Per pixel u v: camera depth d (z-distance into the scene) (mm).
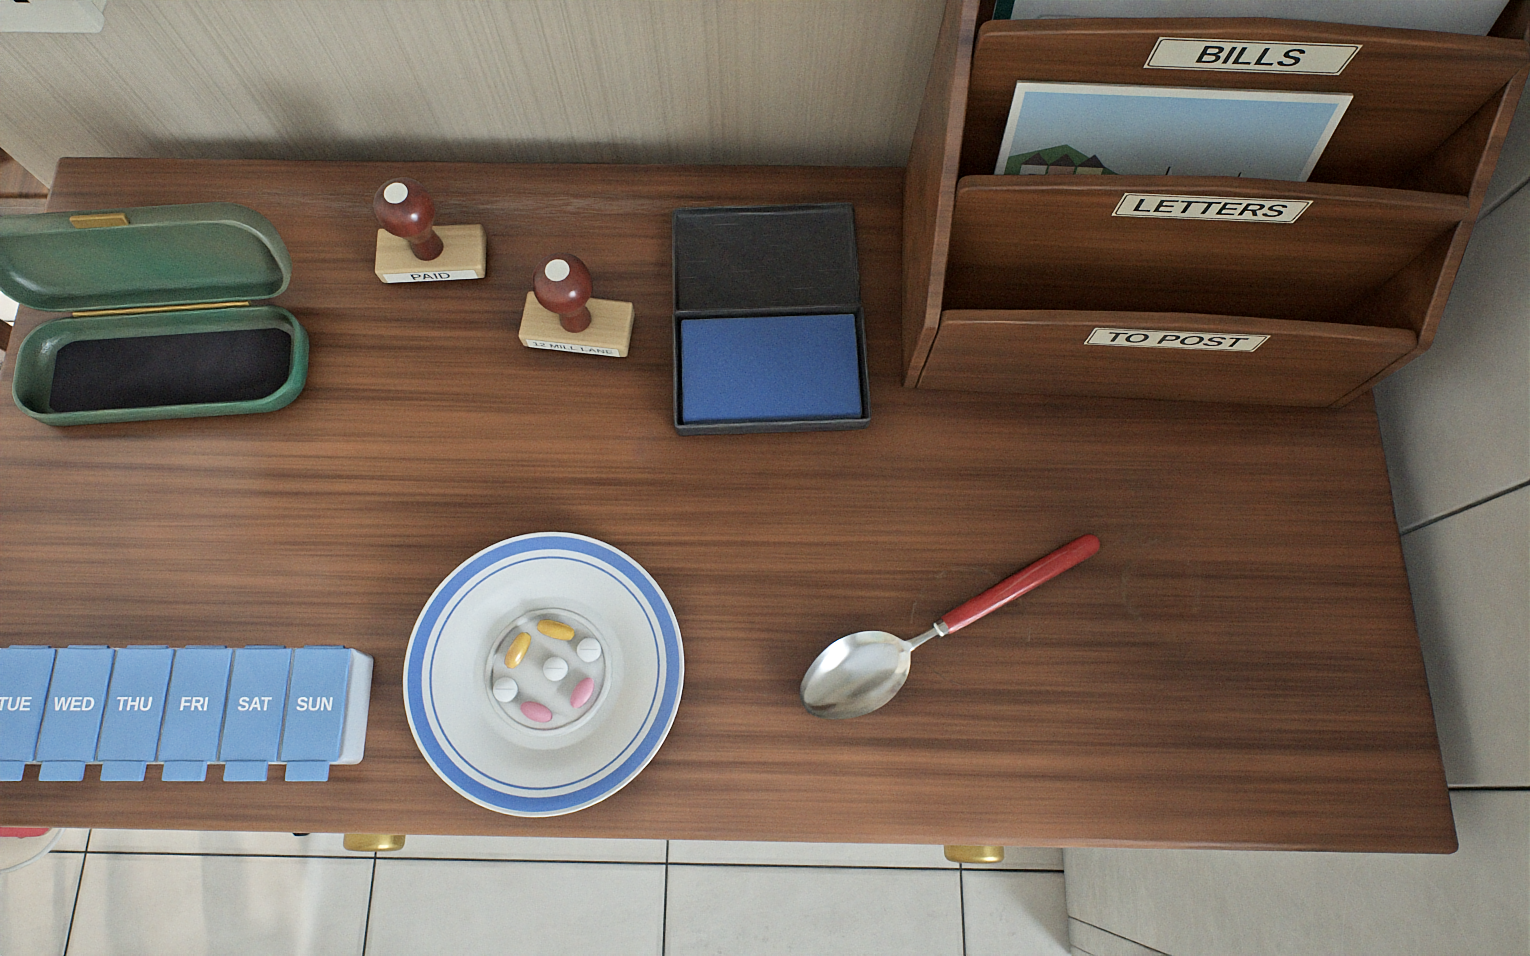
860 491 569
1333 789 519
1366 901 623
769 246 614
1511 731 506
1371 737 527
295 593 551
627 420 582
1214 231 494
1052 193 471
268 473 573
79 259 567
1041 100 469
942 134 480
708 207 616
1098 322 498
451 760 507
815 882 1227
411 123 640
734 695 534
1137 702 532
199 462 575
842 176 632
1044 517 564
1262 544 559
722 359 579
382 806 517
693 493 568
